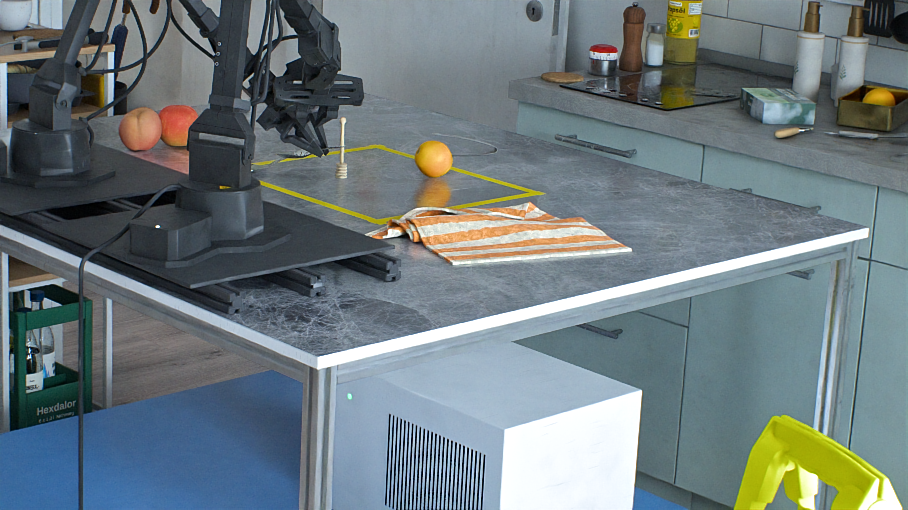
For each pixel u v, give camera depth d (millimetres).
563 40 4734
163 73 6068
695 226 3367
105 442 3944
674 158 3951
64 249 3036
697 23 4464
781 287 3813
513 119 4852
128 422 4057
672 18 4462
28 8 4494
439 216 3207
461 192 3514
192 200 2955
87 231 3005
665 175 3723
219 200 2946
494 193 3520
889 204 3611
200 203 2950
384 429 3534
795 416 3836
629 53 4363
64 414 4573
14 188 3233
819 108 4072
